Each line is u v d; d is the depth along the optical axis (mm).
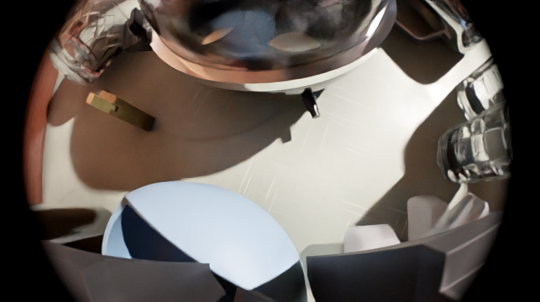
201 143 159
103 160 168
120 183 162
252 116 158
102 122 176
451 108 141
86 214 125
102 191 163
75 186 169
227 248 67
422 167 137
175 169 158
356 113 150
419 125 143
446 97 143
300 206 143
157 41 104
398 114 146
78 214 117
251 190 149
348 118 150
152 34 106
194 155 158
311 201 143
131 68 183
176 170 158
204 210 75
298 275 78
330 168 146
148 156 163
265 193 148
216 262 63
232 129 158
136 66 182
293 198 145
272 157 151
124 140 169
